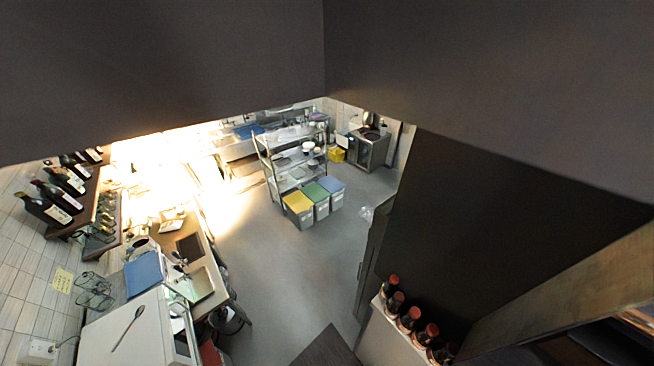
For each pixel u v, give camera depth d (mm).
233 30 345
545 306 366
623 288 249
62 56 248
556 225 370
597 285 290
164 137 2851
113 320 1028
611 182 222
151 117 332
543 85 230
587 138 222
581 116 218
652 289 217
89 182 1515
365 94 435
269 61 408
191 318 1270
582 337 277
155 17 281
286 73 443
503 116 270
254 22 358
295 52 433
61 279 1089
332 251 2724
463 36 266
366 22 362
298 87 480
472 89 283
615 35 183
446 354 666
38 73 243
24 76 238
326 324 2046
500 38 240
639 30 173
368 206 3414
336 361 1817
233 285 2360
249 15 349
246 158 4162
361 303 1654
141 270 1251
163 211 2163
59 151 286
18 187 1139
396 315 838
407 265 791
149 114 329
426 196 572
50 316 943
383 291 900
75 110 276
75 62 257
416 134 512
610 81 195
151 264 1282
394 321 877
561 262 389
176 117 354
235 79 384
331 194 3007
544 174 352
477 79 274
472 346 528
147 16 276
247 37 363
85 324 1029
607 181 224
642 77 181
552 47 213
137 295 1138
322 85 521
